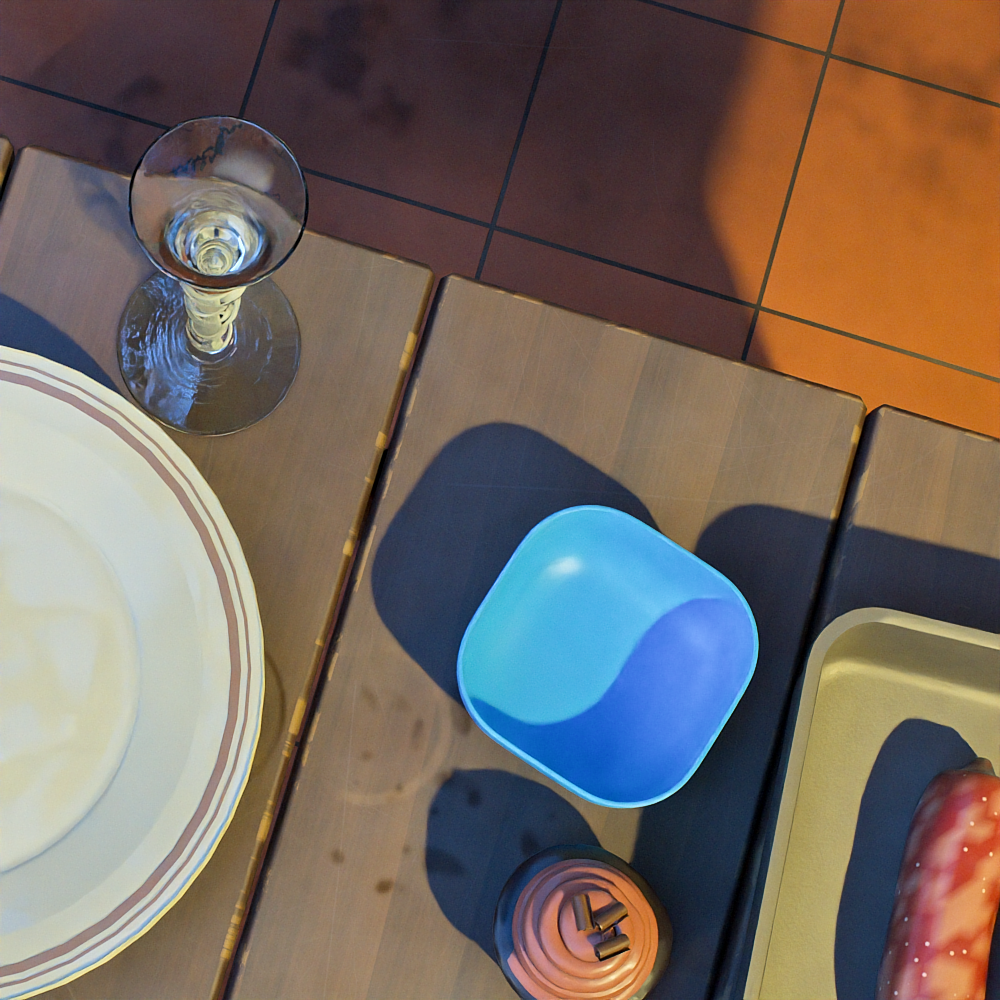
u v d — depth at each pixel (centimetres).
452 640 95.8
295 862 94.2
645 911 89.2
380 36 180.8
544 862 90.5
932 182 178.6
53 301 98.3
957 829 90.6
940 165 178.9
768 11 181.1
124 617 92.9
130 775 91.5
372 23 181.0
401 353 97.8
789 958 93.1
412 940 93.7
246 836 94.4
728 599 92.2
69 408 93.1
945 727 94.7
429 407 97.4
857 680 95.0
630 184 178.7
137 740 91.9
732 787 94.7
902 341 176.5
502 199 178.5
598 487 96.8
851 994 92.8
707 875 94.1
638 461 97.0
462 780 94.8
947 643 90.8
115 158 179.2
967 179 178.7
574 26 180.9
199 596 91.9
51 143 179.4
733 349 176.4
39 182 99.2
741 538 96.4
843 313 176.9
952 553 96.3
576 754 94.2
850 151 179.1
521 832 94.4
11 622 92.9
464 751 95.0
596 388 97.6
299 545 96.5
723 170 178.9
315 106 179.9
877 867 93.7
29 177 99.2
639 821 94.5
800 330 176.7
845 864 93.7
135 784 91.3
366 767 94.9
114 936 89.3
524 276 177.5
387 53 180.6
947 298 177.1
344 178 178.9
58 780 91.8
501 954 89.9
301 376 97.7
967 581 96.1
